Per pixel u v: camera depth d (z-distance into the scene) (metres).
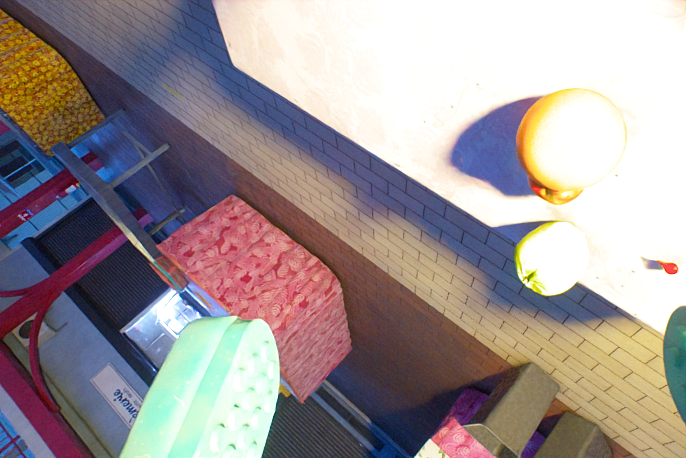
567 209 0.666
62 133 6.403
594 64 0.496
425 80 0.682
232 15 0.920
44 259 11.576
